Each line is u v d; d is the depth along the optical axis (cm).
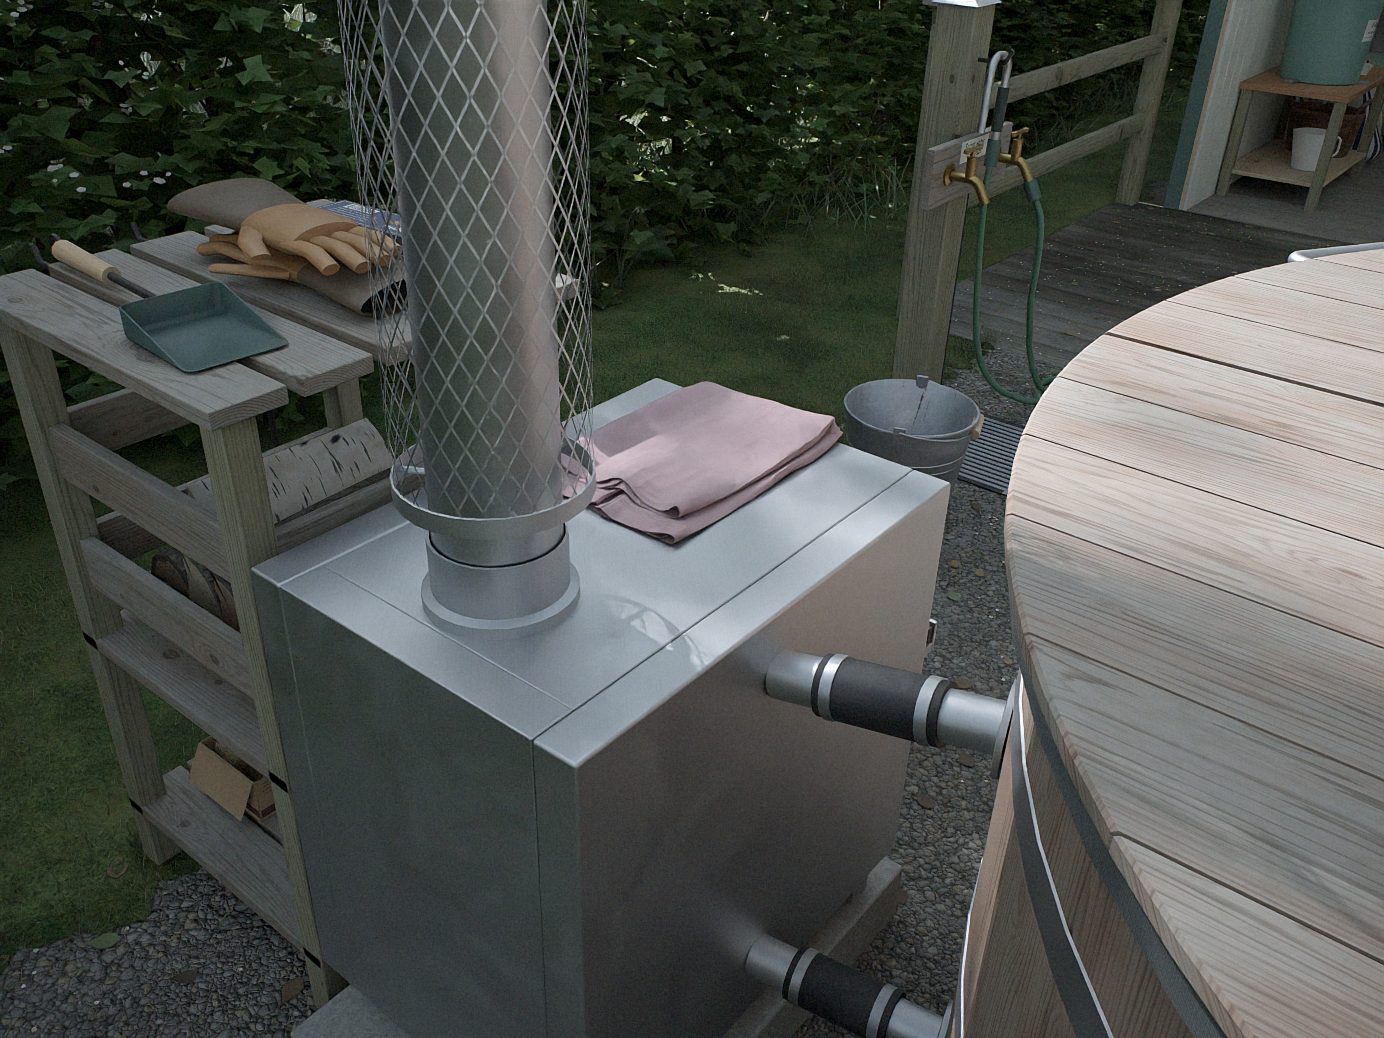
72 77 243.9
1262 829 55.3
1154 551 76.0
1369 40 488.3
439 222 88.0
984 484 290.9
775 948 136.0
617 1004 114.8
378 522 126.1
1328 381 99.9
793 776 129.6
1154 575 73.6
